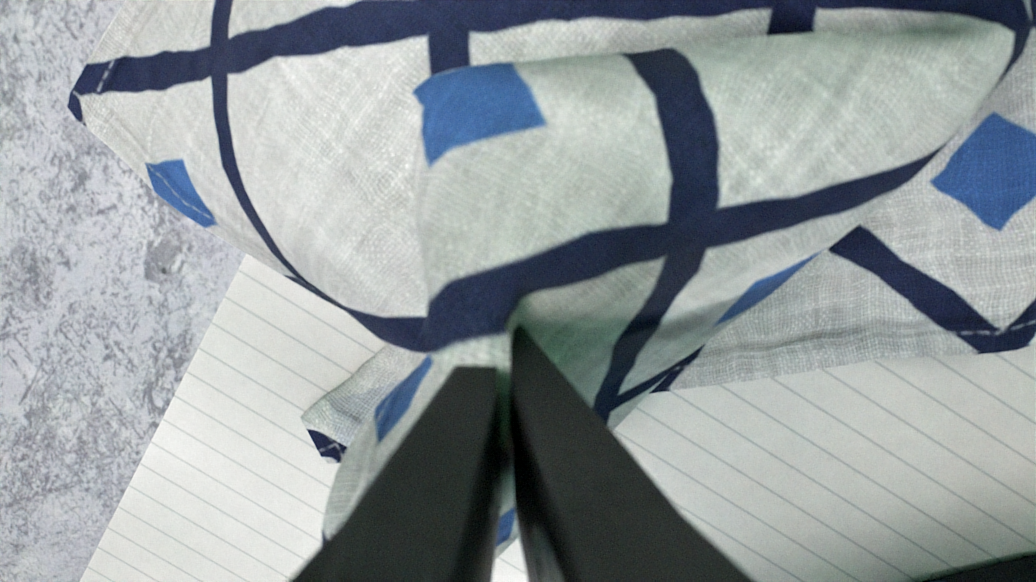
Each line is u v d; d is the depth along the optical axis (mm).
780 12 117
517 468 86
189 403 190
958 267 151
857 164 102
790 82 98
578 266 93
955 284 153
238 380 186
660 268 101
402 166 125
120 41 163
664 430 178
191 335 185
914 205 151
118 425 194
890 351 164
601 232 93
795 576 186
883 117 99
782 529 182
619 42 115
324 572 59
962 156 144
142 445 195
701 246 102
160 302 183
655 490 67
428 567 59
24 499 204
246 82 138
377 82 123
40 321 188
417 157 97
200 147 153
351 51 124
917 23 112
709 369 171
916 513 177
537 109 93
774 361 169
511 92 95
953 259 151
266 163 137
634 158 93
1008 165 140
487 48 117
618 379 131
